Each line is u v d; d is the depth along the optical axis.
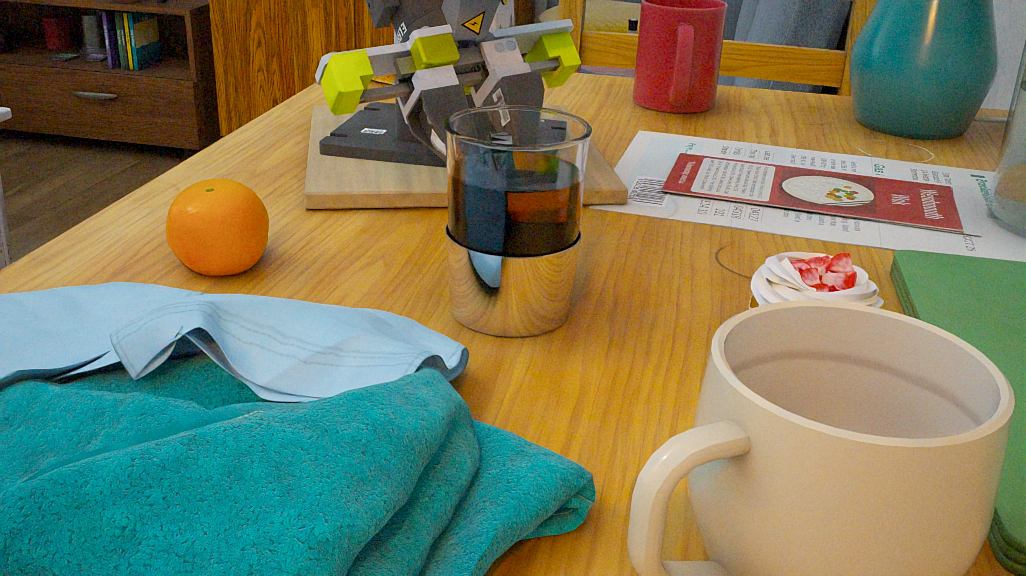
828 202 0.730
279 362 0.418
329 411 0.342
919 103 0.881
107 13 2.949
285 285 0.576
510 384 0.485
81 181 2.861
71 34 3.241
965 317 0.538
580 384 0.488
